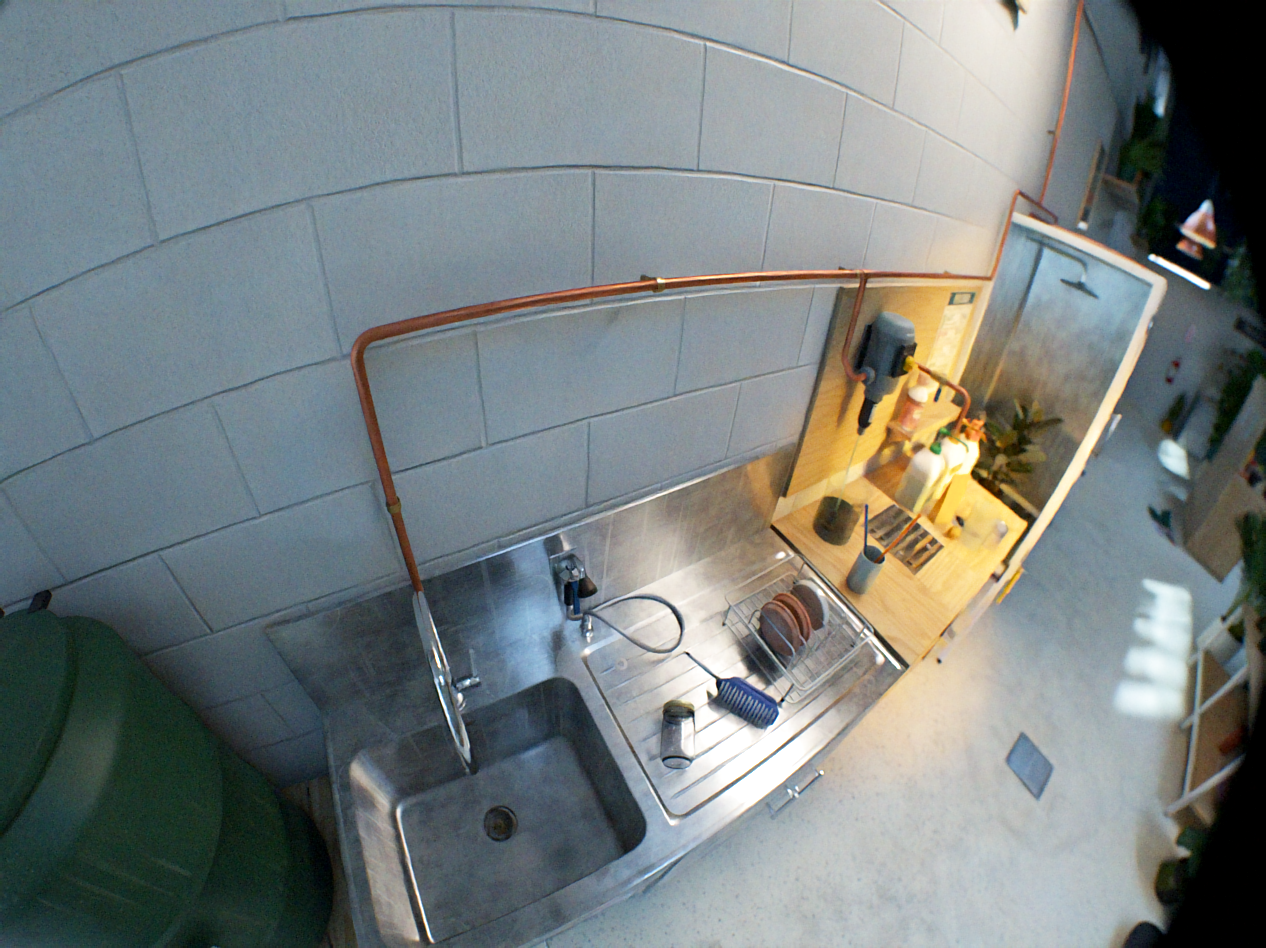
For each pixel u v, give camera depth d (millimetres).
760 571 1266
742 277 759
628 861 730
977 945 949
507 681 1024
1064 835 1118
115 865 333
